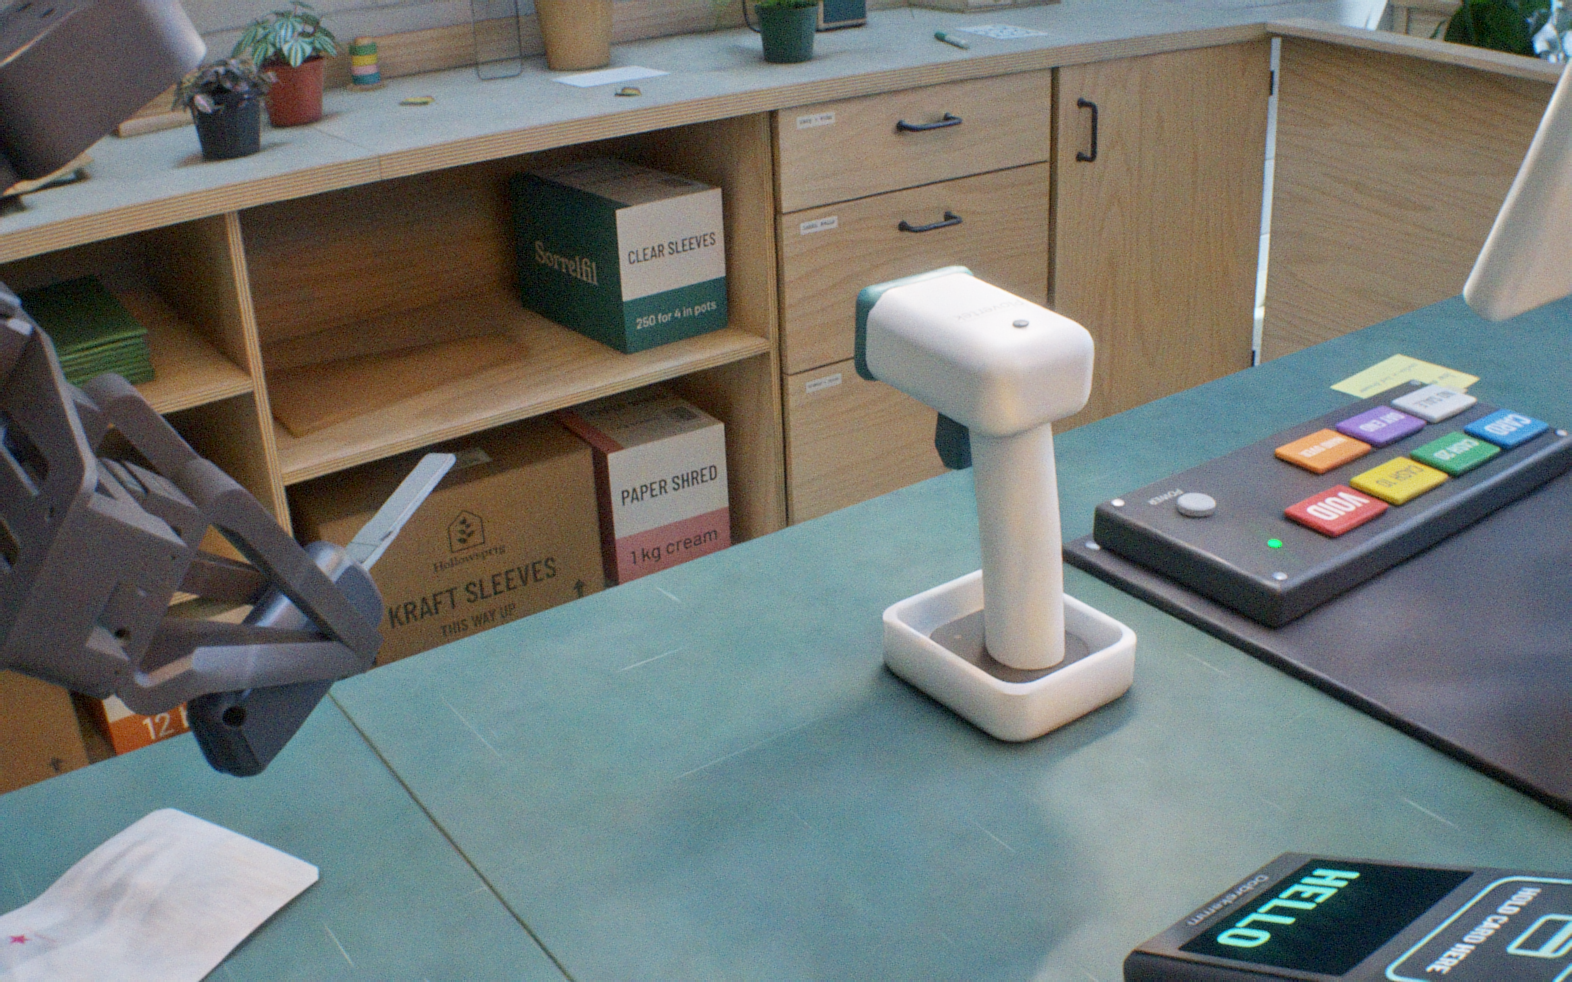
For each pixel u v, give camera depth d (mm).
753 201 2325
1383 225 2775
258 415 1940
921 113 2401
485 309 2595
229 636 336
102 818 637
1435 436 895
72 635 265
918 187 2450
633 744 687
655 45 2624
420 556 2244
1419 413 917
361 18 2405
